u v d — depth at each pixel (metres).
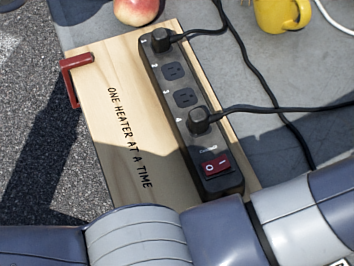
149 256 0.406
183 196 0.765
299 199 0.414
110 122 0.846
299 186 0.422
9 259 0.391
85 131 1.779
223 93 0.872
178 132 0.783
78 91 0.886
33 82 1.914
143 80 0.884
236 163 0.744
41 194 1.671
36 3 2.126
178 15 0.973
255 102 0.856
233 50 0.917
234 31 0.929
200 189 0.742
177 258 0.412
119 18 0.941
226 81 0.884
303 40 0.912
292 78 0.873
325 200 0.406
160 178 0.784
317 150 0.799
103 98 0.873
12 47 2.014
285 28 0.890
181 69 0.840
